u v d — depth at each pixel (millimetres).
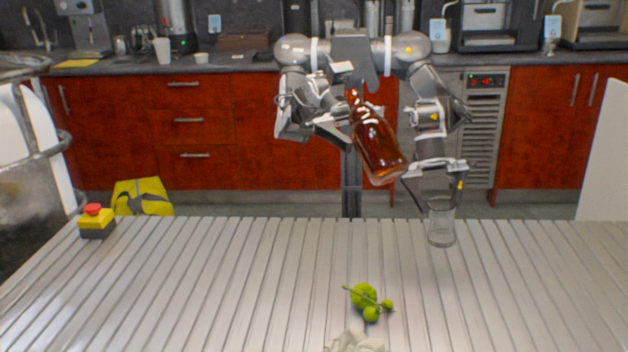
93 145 2843
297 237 1210
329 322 946
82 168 2919
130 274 1096
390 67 1235
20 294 1045
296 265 1103
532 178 2750
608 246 1122
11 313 989
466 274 1067
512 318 920
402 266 1083
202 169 2867
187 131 2762
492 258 1097
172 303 998
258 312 963
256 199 3004
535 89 2520
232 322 951
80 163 2904
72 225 1309
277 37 3115
